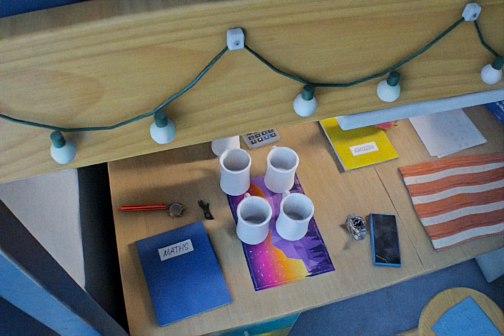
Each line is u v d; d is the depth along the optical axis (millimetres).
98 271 1210
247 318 959
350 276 1023
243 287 1001
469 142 1269
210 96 296
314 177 1184
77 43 230
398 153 1241
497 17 301
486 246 1073
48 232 825
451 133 1291
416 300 1726
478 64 346
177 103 293
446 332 1199
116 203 1119
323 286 1007
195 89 287
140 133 309
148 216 1101
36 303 502
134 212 1106
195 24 242
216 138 338
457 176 1196
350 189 1165
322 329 1655
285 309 973
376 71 320
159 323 939
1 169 297
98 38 231
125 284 995
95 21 224
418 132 1288
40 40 221
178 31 243
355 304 1716
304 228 1037
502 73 368
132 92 273
